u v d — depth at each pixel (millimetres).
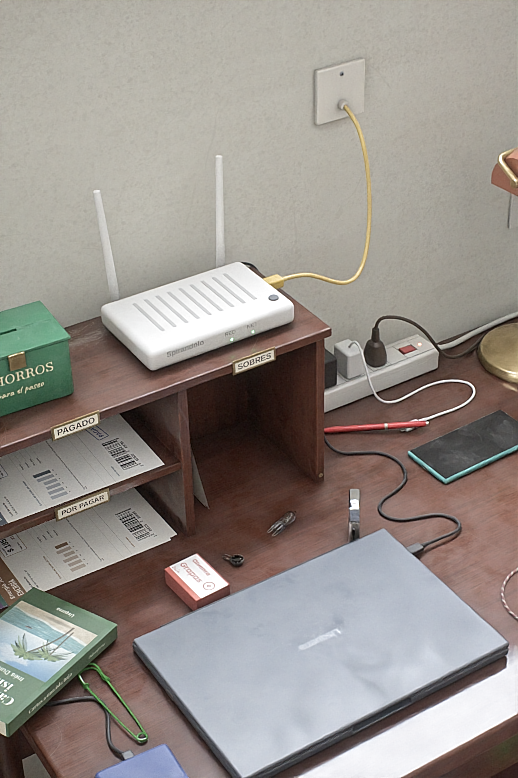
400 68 1727
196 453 1773
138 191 1603
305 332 1584
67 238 1582
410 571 1553
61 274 1601
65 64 1475
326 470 1738
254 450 1776
